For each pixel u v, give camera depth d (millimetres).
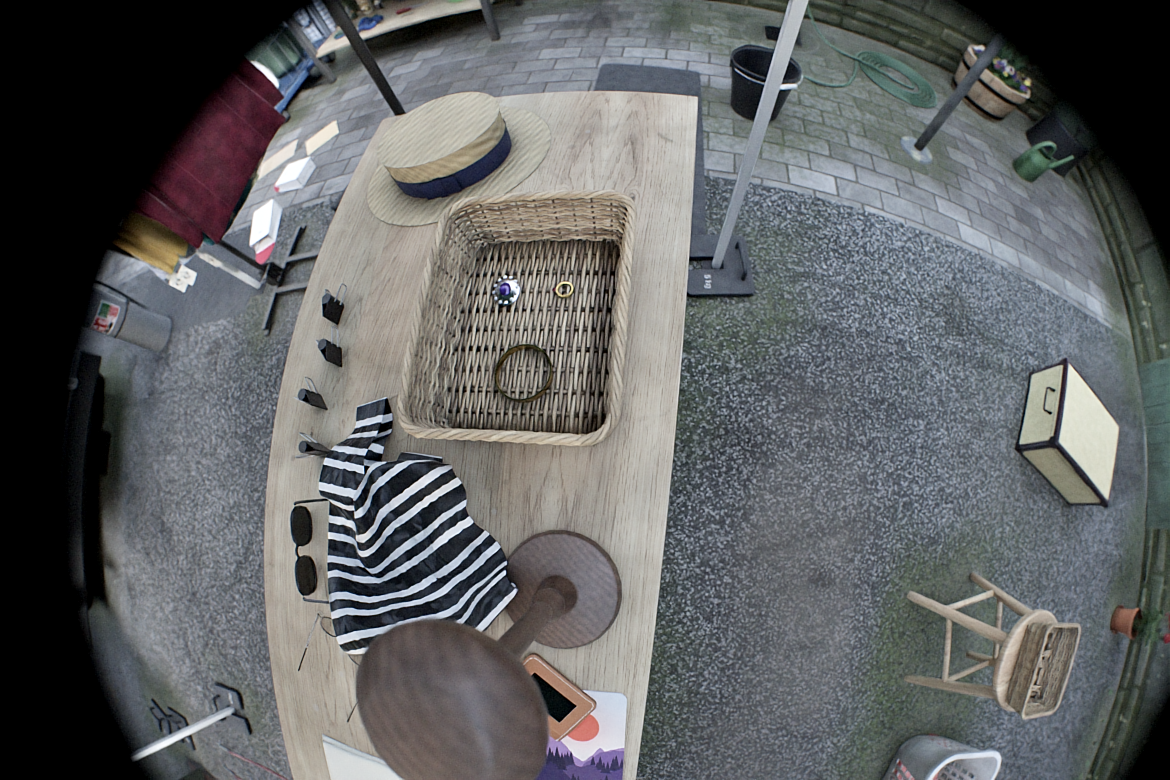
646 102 509
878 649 1175
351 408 486
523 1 1363
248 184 683
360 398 486
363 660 155
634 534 475
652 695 1176
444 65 1328
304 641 470
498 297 476
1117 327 1235
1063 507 1189
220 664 1180
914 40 1216
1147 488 1173
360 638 400
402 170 429
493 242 486
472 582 461
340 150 1305
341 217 504
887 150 1278
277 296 1242
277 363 1243
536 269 485
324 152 1308
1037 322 1231
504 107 509
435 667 146
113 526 1219
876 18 1172
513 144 505
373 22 1072
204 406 1241
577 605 448
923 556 1189
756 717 1168
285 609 472
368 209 504
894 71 1317
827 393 1218
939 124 1056
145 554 1209
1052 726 1131
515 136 505
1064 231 1264
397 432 483
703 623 1186
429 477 444
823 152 1273
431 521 465
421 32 1360
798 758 1157
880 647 1175
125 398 1259
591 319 482
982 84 1100
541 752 155
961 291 1237
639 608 471
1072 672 1145
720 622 1186
